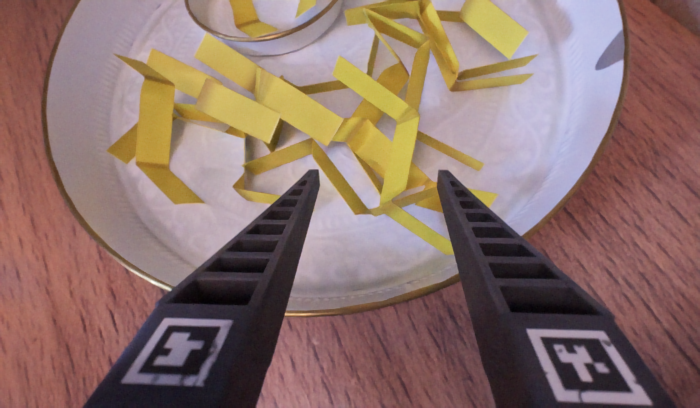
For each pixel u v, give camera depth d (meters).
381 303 0.179
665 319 0.208
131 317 0.244
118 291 0.251
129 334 0.240
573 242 0.229
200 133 0.289
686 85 0.259
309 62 0.302
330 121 0.244
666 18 0.280
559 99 0.264
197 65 0.314
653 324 0.208
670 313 0.209
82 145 0.264
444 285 0.179
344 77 0.234
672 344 0.203
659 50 0.271
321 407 0.212
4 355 0.244
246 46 0.292
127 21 0.322
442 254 0.234
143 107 0.262
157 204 0.270
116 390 0.058
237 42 0.287
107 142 0.288
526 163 0.249
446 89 0.278
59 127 0.254
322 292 0.233
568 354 0.061
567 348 0.062
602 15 0.240
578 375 0.058
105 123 0.294
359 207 0.235
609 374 0.058
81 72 0.286
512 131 0.259
